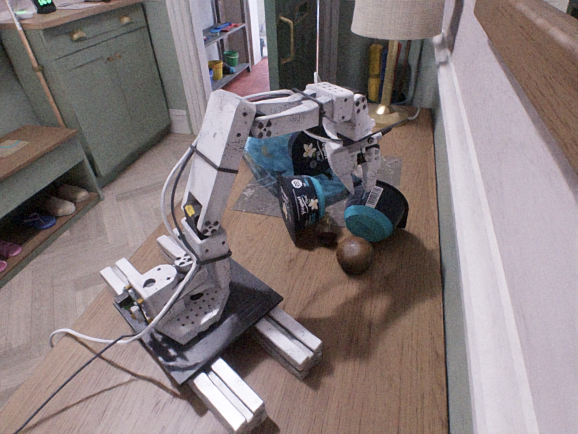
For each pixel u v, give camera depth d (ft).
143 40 7.465
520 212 0.936
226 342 1.335
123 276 1.670
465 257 1.141
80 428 1.249
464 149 1.600
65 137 5.764
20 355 4.352
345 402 1.295
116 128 7.135
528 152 0.942
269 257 1.889
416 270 1.782
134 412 1.289
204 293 1.459
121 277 1.665
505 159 1.117
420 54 6.504
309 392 1.328
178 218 2.175
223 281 1.420
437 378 1.350
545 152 0.840
